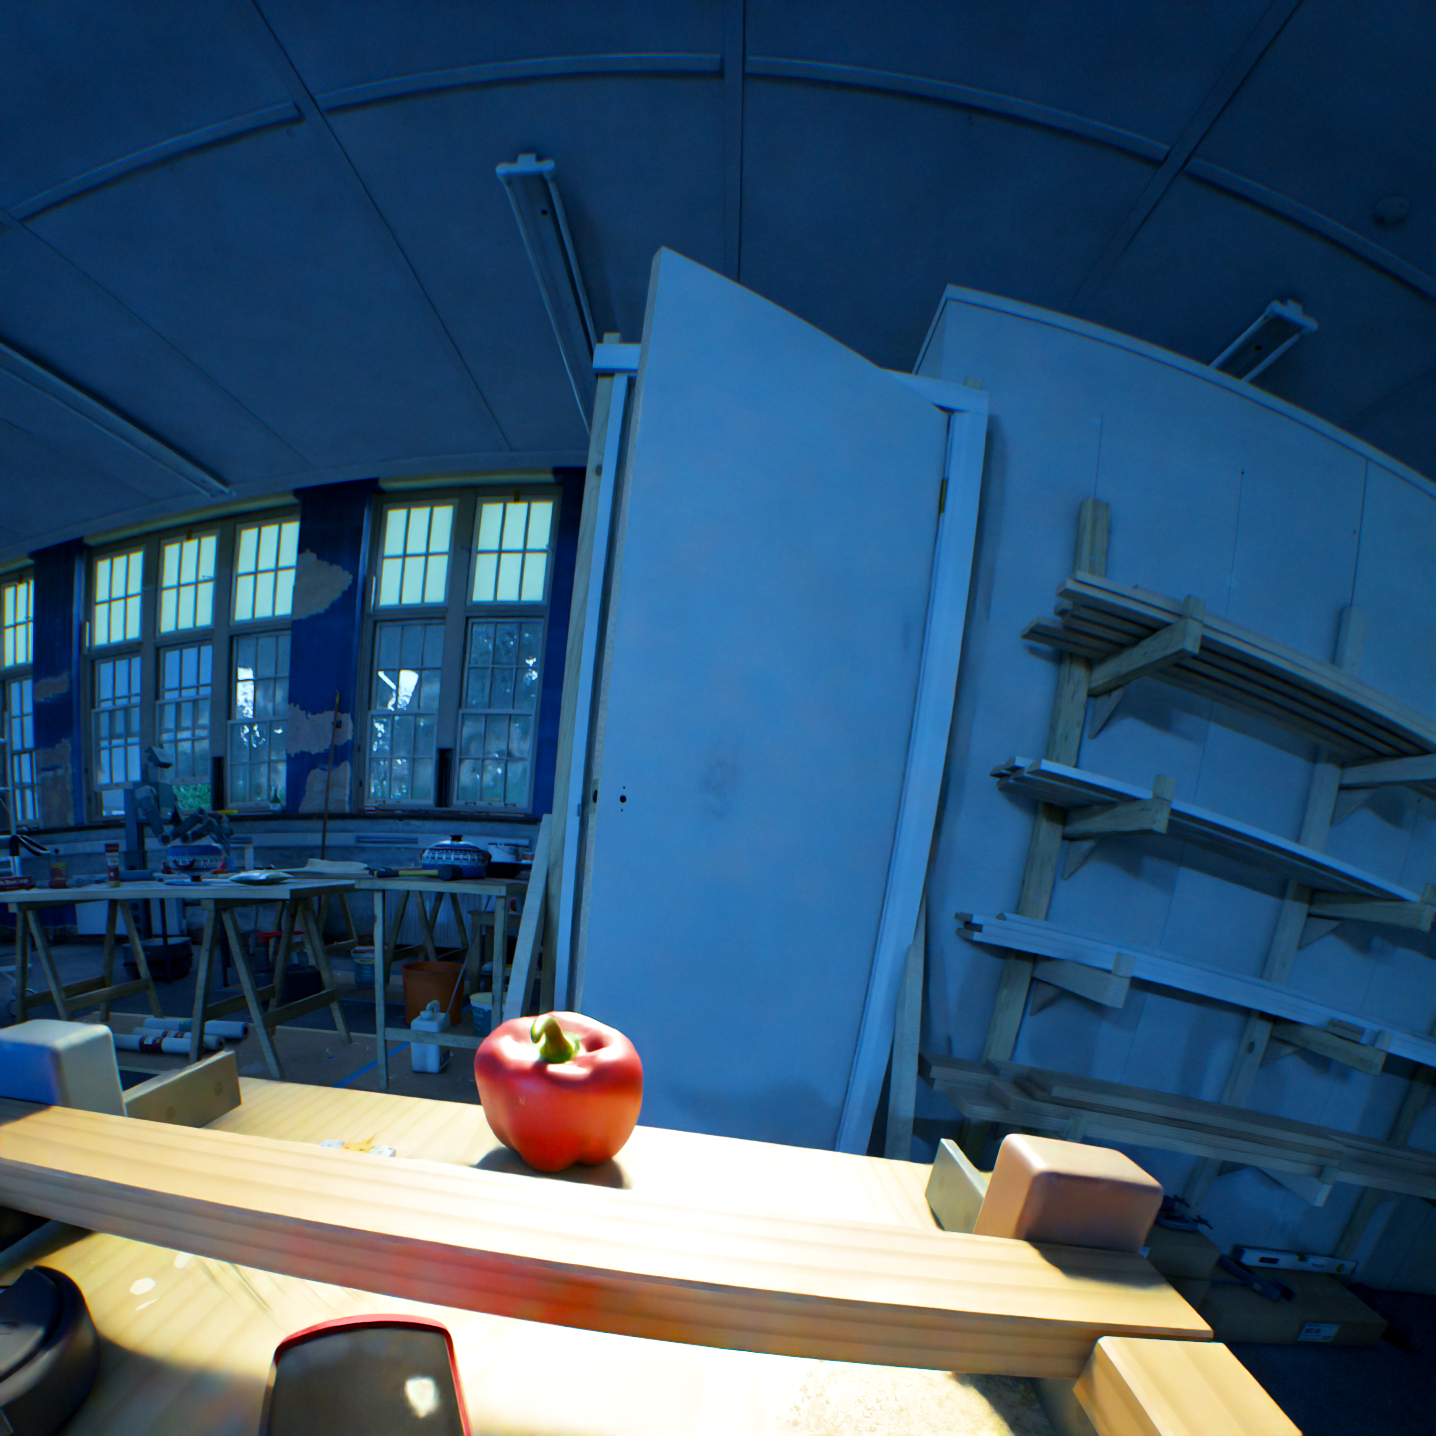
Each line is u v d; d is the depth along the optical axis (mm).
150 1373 173
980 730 1308
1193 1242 1409
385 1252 162
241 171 858
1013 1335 158
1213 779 1269
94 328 1309
